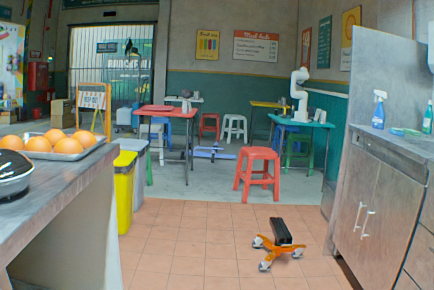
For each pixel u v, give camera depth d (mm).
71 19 7501
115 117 7498
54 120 5751
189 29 5288
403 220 1139
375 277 1294
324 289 1605
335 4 3420
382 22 2319
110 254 889
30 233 368
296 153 4031
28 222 364
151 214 2487
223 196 2974
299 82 3139
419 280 942
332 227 1924
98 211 854
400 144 1214
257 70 5462
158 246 2017
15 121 6304
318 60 4147
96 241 878
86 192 840
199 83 5524
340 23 3312
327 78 3829
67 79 7837
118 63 10413
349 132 1772
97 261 896
